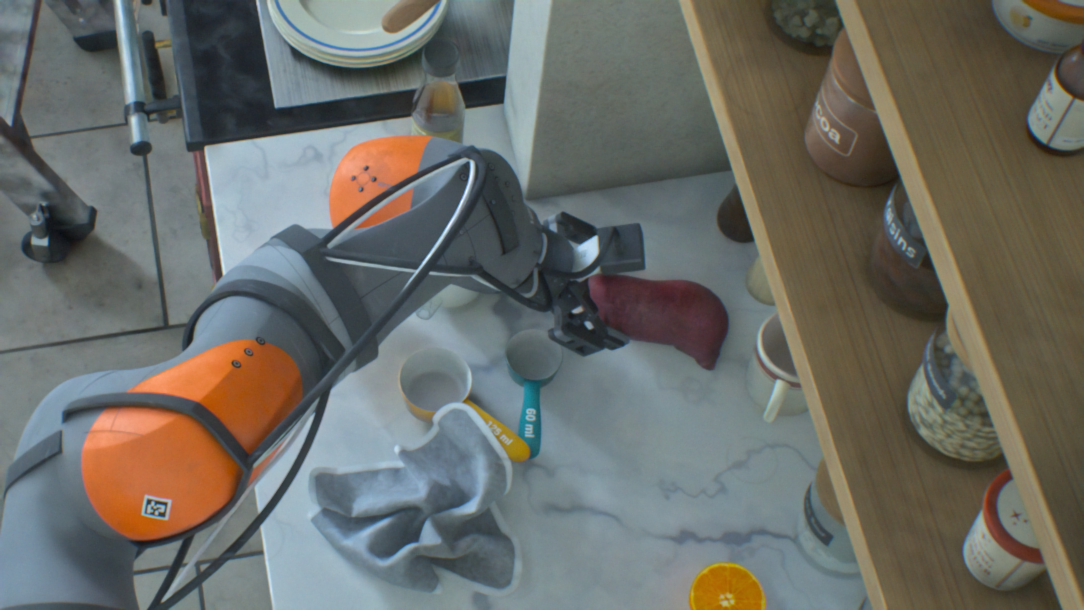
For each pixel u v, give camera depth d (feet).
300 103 6.759
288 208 6.562
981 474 4.296
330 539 5.890
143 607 8.927
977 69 3.675
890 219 4.334
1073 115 3.448
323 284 5.051
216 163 6.661
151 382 4.657
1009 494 3.975
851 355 4.455
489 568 5.866
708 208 6.545
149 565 9.037
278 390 4.776
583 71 5.908
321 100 6.765
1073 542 3.173
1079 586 3.133
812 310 4.518
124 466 4.529
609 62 5.888
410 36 6.754
